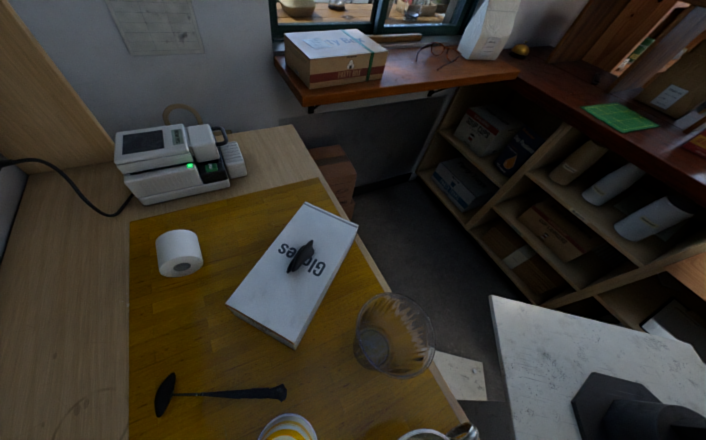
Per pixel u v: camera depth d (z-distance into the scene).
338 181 1.149
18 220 0.446
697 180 0.735
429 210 1.795
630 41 1.196
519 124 1.355
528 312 0.518
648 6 1.122
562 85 1.070
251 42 0.809
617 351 0.489
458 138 1.526
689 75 0.929
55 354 0.336
